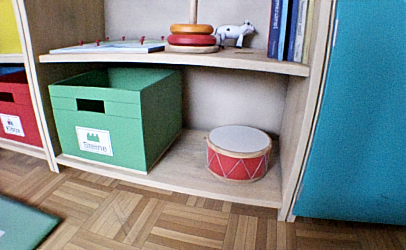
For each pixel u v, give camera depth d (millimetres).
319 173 437
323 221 527
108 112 530
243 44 691
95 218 504
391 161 391
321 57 368
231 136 610
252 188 557
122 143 558
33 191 557
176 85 710
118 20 736
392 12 292
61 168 654
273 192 544
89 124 559
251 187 560
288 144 564
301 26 421
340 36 329
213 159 580
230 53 504
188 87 788
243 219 538
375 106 359
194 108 815
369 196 432
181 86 757
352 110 373
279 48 432
